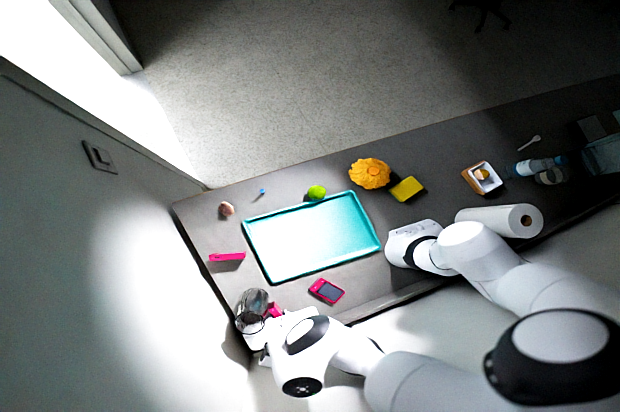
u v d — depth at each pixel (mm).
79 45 1667
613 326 161
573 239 751
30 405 168
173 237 715
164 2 1775
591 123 916
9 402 155
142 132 1649
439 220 838
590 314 182
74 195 397
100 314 315
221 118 1716
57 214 339
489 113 911
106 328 310
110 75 1668
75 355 244
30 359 197
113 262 405
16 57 1606
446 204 848
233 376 559
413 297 787
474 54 2012
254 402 512
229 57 1774
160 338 404
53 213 332
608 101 1004
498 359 199
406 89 1893
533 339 184
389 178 836
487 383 211
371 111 1838
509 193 880
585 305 239
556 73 2103
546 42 2144
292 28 1855
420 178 848
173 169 1102
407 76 1908
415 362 278
